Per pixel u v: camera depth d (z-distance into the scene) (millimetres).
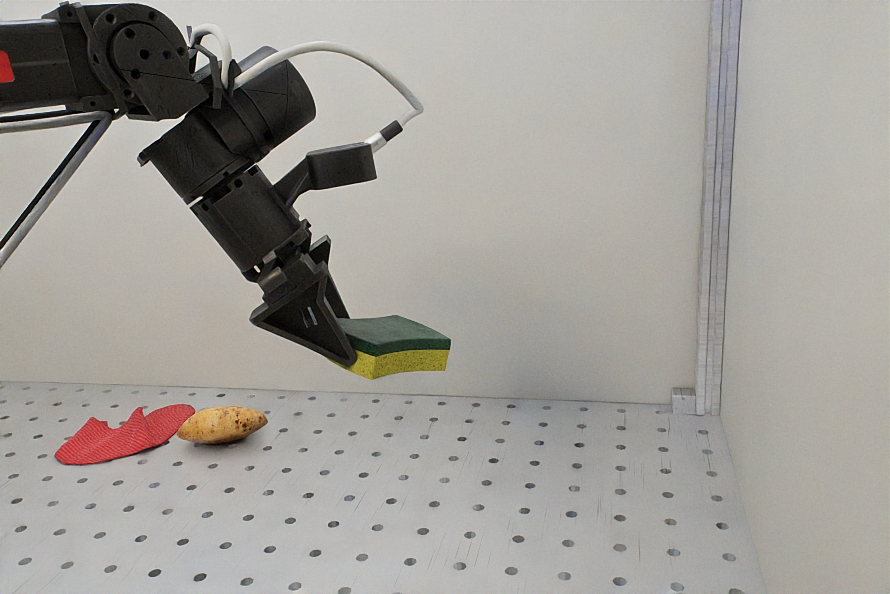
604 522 782
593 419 1002
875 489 381
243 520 831
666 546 738
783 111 606
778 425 616
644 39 894
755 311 725
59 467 978
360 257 1064
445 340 594
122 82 468
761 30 710
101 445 1007
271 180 1058
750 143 763
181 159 504
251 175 535
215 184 511
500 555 741
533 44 924
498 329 1051
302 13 976
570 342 1033
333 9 965
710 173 896
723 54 860
